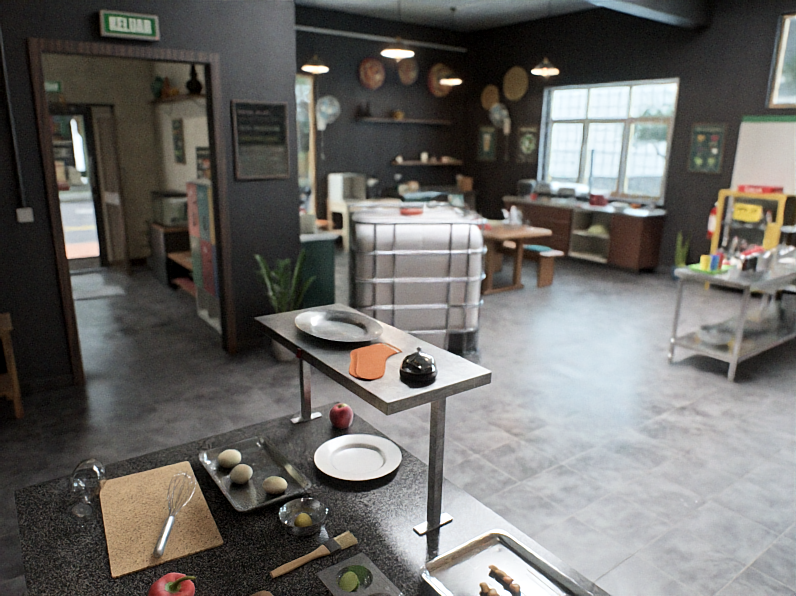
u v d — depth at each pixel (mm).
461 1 8320
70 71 7152
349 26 9222
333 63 9211
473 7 8679
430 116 10566
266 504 1363
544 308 6360
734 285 4276
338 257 8933
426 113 10498
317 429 1771
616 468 3233
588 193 9146
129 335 5279
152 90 6815
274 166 4697
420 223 4245
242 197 4605
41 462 3187
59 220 3875
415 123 10408
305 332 1546
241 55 4341
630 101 8326
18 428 3554
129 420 3691
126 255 7362
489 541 1273
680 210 7882
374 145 10012
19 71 3560
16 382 3623
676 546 2599
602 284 7492
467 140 11068
